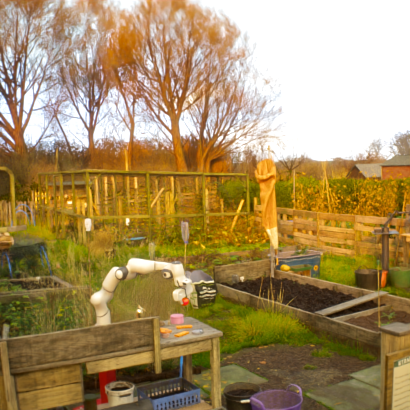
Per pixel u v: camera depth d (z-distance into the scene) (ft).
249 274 28.687
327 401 15.126
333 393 15.650
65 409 13.027
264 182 28.455
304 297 24.097
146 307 17.342
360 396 15.303
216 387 13.317
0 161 101.040
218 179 55.147
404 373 7.119
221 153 138.546
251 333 20.758
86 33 121.142
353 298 23.586
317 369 17.712
